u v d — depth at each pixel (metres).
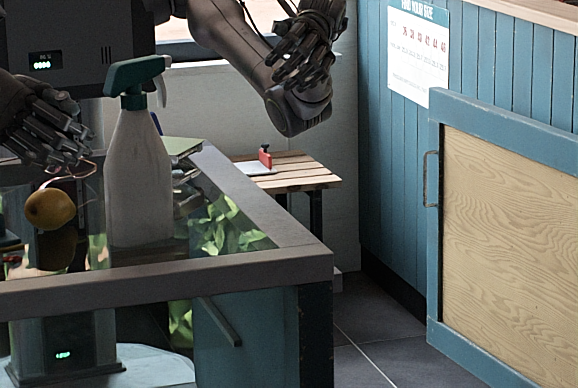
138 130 1.859
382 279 4.434
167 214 1.905
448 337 3.577
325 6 2.310
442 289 3.596
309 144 4.455
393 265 4.303
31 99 1.916
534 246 3.162
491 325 3.388
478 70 3.563
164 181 1.890
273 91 2.598
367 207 4.476
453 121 3.407
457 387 3.701
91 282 1.755
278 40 4.375
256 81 2.669
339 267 4.601
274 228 1.956
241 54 2.710
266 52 2.703
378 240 4.409
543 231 3.120
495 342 3.381
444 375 3.778
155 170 1.875
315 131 4.449
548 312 3.144
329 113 2.627
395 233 4.257
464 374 3.782
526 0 3.355
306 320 1.867
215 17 2.772
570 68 3.100
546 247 3.117
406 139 4.090
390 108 4.188
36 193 1.945
